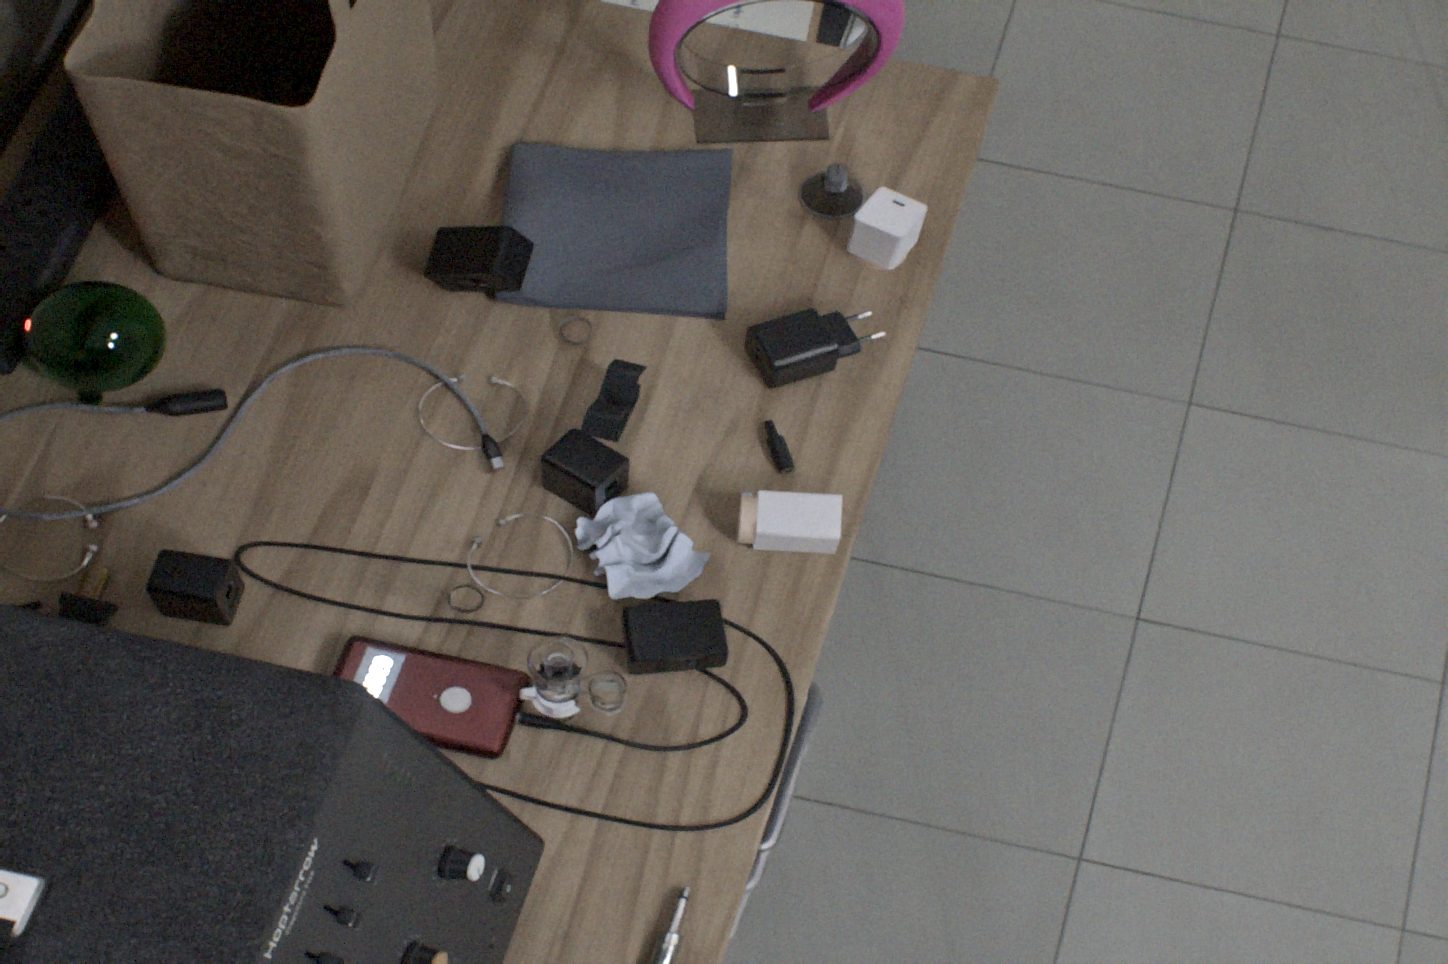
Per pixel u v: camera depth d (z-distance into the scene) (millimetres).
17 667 908
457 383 1315
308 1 1341
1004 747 2124
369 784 932
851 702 2140
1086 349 2346
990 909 2047
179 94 1109
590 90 1425
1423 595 2222
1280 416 2316
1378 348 2362
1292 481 2279
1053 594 2205
